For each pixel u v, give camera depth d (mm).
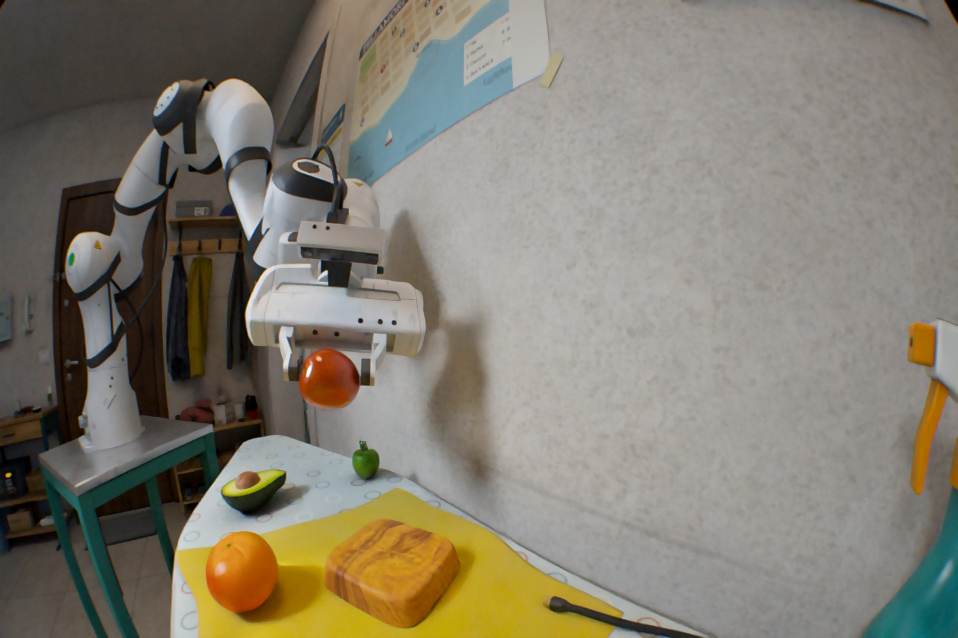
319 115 859
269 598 244
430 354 512
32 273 744
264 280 308
